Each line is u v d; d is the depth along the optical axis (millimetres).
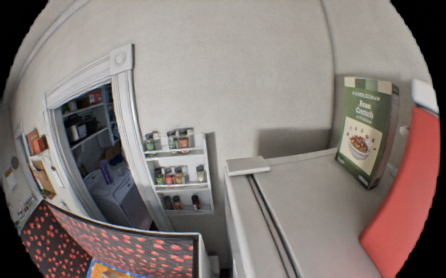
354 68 432
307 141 742
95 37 408
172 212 764
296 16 472
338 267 94
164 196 786
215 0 436
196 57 546
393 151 265
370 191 207
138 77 547
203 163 725
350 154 303
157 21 453
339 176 302
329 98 656
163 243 428
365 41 276
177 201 739
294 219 218
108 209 1304
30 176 699
